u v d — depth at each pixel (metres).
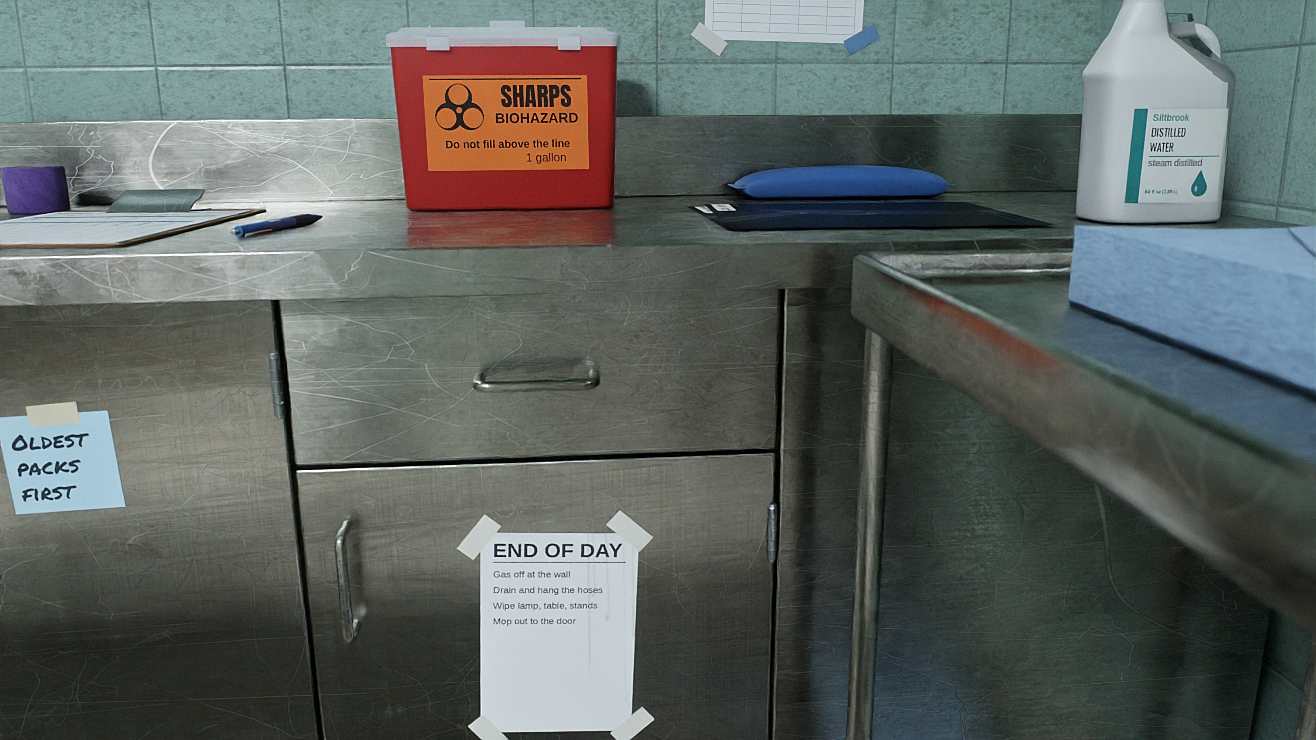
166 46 1.208
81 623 0.875
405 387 0.849
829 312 0.868
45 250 0.807
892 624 0.949
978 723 0.985
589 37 1.060
